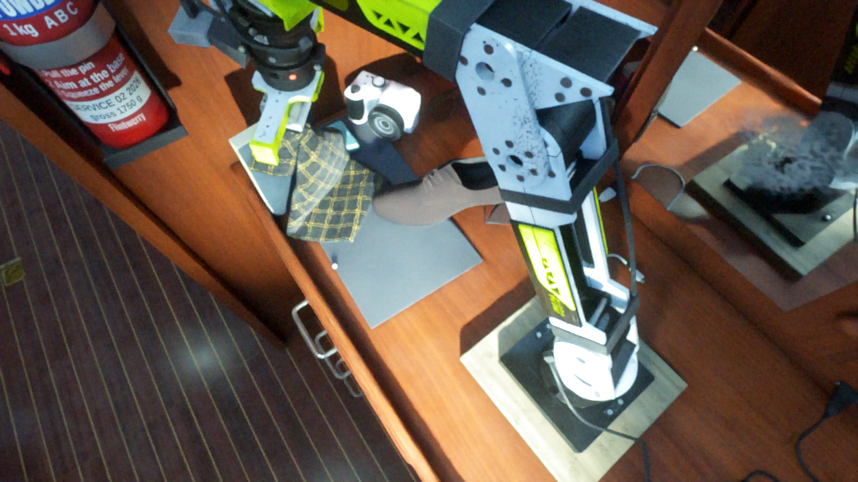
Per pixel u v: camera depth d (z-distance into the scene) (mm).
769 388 576
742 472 530
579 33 228
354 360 567
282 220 697
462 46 233
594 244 385
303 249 673
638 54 813
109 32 431
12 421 1292
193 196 757
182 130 531
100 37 420
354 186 706
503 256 668
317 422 1292
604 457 521
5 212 1637
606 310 440
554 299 385
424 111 802
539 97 233
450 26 226
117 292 1486
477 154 762
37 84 441
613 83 776
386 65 799
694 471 530
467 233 687
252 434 1276
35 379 1349
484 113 261
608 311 439
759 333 612
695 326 616
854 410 559
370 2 249
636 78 566
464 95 260
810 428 533
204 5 370
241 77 644
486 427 553
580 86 212
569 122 264
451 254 664
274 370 1364
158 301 1471
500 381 563
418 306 629
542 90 228
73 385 1341
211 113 658
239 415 1301
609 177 709
